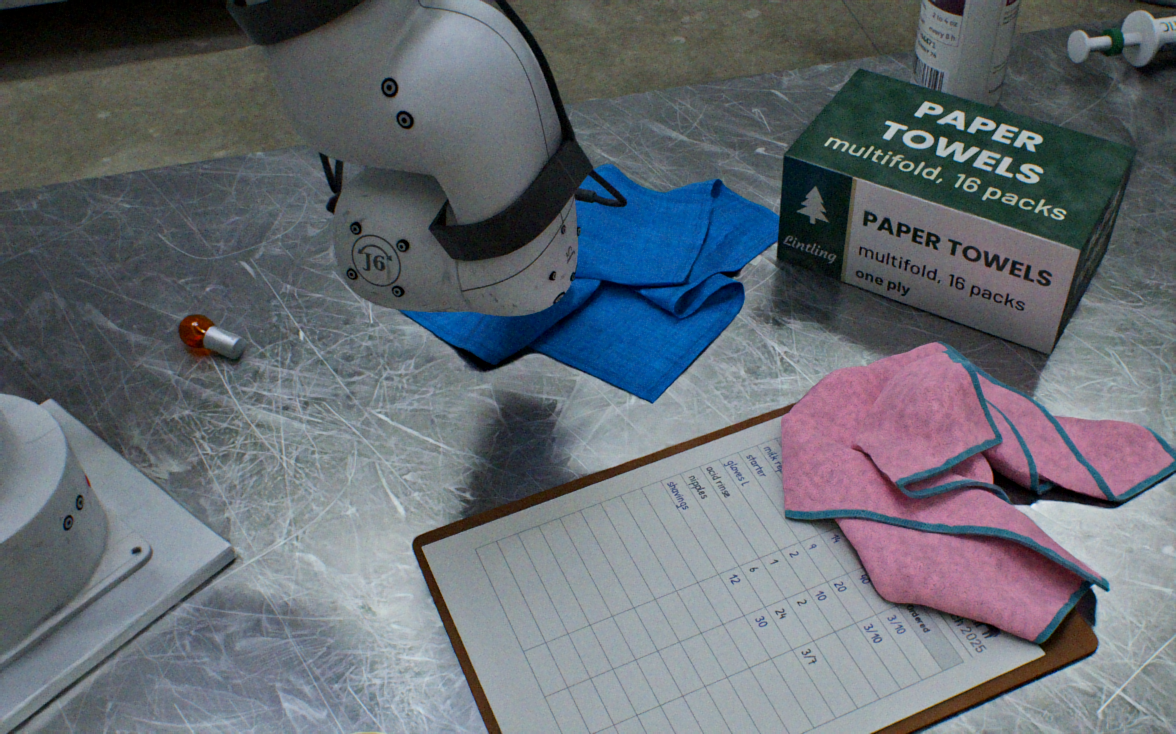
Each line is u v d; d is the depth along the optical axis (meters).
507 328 0.855
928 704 0.676
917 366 0.790
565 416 0.825
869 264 0.886
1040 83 1.077
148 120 2.624
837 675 0.689
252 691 0.691
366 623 0.720
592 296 0.900
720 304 0.894
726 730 0.667
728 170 1.000
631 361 0.857
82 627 0.706
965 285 0.855
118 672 0.700
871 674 0.689
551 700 0.680
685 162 1.008
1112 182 0.838
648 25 2.851
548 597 0.725
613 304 0.894
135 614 0.712
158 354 0.868
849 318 0.885
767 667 0.692
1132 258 0.924
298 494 0.784
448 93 0.566
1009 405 0.808
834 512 0.745
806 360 0.857
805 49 2.777
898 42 2.791
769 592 0.726
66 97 2.684
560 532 0.756
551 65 2.746
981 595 0.700
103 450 0.794
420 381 0.848
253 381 0.850
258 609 0.727
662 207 0.955
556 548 0.748
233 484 0.790
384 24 0.561
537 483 0.787
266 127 2.602
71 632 0.704
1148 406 0.825
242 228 0.959
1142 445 0.794
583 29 2.843
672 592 0.726
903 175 0.846
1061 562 0.707
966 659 0.694
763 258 0.929
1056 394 0.833
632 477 0.784
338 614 0.724
